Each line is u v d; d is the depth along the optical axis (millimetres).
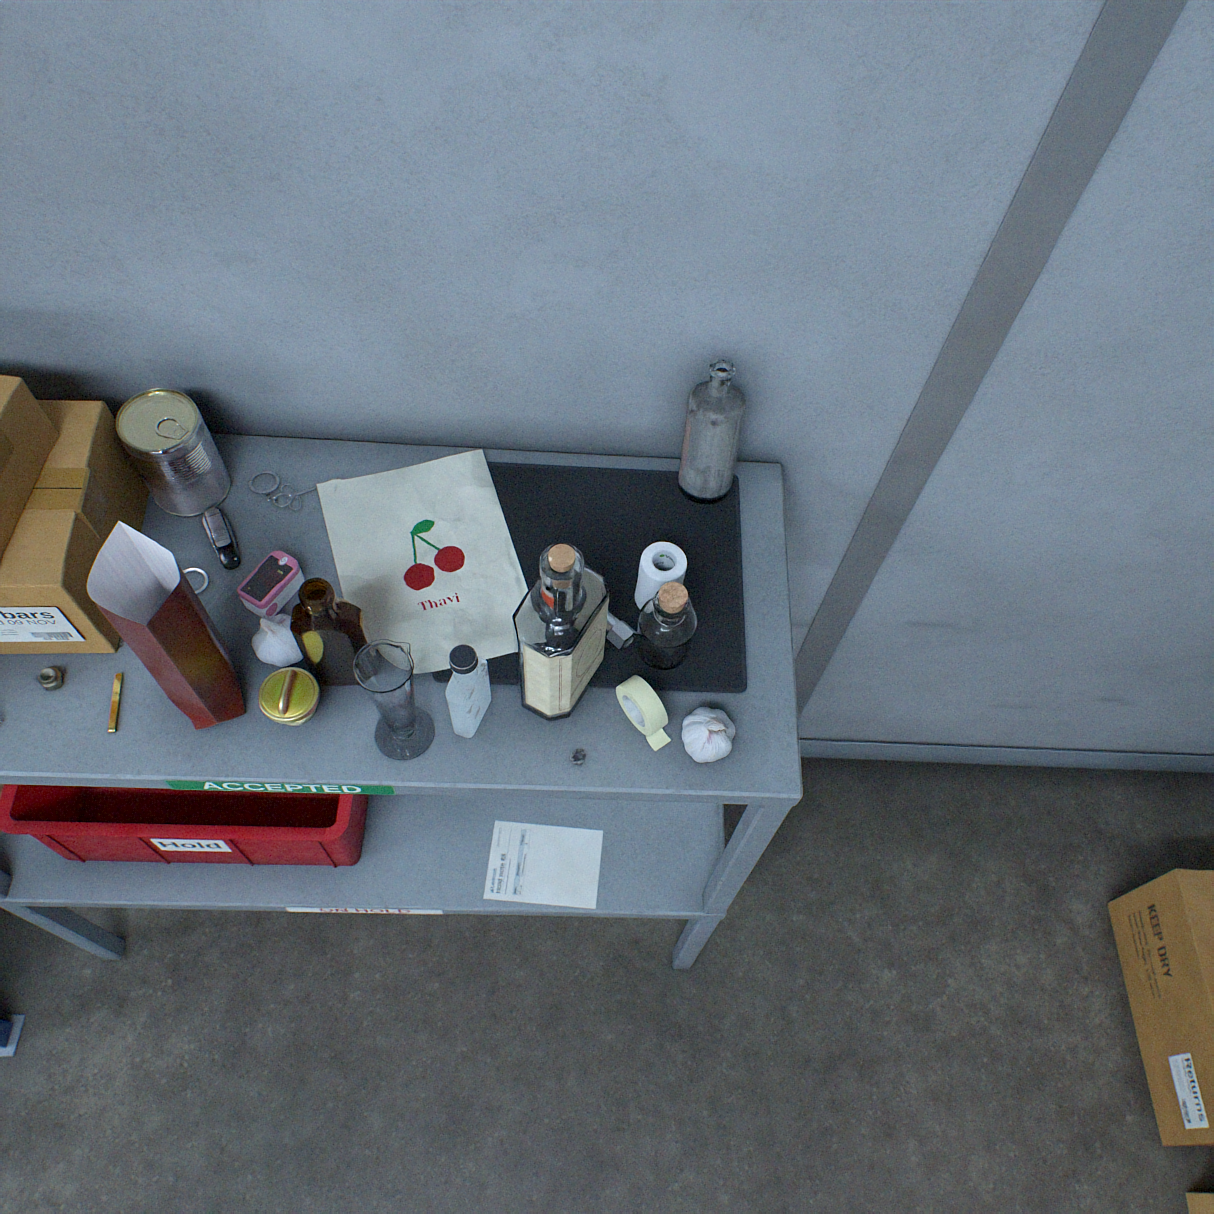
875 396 1097
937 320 1001
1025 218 893
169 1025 1723
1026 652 1617
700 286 965
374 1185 1640
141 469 1033
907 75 783
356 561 1083
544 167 856
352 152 846
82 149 848
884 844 1939
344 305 992
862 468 1206
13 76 795
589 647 945
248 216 903
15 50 778
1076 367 1057
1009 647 1602
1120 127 820
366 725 1005
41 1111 1657
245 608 1052
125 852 1379
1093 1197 1702
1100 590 1448
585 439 1164
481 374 1073
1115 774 2034
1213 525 1304
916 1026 1800
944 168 853
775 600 1098
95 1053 1698
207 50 772
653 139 832
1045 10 740
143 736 986
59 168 864
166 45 770
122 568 867
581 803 1501
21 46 775
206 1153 1645
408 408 1121
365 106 810
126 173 867
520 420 1136
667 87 793
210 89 800
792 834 1935
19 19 758
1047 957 1868
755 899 1877
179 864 1427
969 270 947
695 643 1064
